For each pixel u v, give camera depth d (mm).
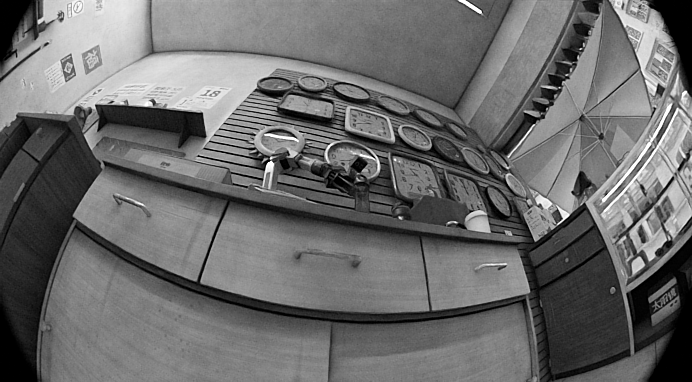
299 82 1523
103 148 688
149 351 148
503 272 404
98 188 245
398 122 1594
